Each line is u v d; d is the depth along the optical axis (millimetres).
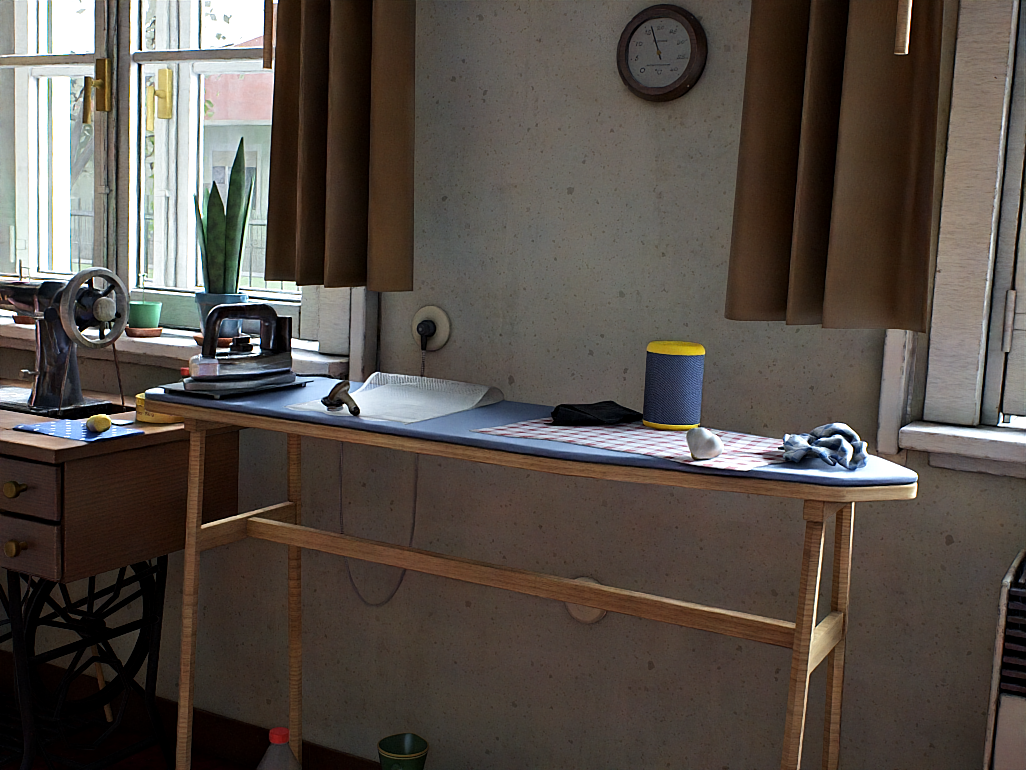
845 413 1914
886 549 1903
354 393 2005
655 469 1564
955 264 1803
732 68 1950
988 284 1788
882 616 1916
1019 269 1804
